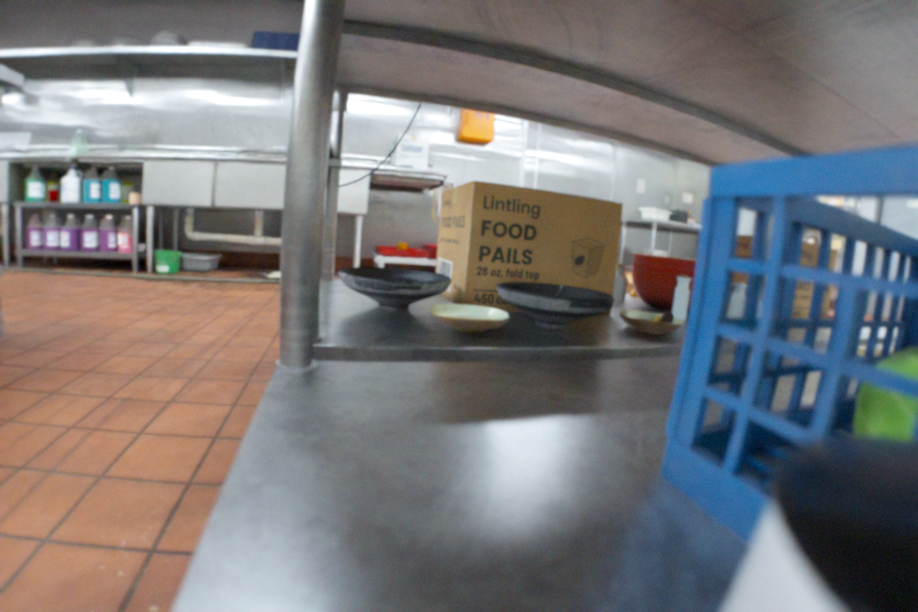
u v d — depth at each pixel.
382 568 0.187
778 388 0.503
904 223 3.887
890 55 0.537
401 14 0.772
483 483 0.275
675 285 1.144
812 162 0.180
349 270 0.929
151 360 1.053
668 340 0.789
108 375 0.898
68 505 0.439
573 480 0.282
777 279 0.207
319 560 0.186
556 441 0.344
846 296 0.164
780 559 0.071
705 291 0.262
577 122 1.442
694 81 0.905
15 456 0.501
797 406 0.327
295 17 3.275
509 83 1.137
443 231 1.166
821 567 0.056
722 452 0.301
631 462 0.309
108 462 0.560
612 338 0.774
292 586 0.165
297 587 0.165
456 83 1.178
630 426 0.379
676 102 1.054
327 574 0.177
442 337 0.685
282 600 0.156
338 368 0.486
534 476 0.287
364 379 0.459
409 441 0.328
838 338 0.167
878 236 0.329
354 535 0.209
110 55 2.711
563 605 0.168
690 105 1.071
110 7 2.780
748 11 0.562
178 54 2.868
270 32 2.922
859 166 0.154
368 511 0.232
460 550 0.205
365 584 0.174
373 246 3.842
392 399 0.411
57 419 0.644
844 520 0.063
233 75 3.235
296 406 0.368
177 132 3.190
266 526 0.204
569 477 0.287
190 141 3.238
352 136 3.618
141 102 3.045
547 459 0.313
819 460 0.090
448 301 1.061
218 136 3.301
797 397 0.325
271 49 2.948
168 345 1.205
